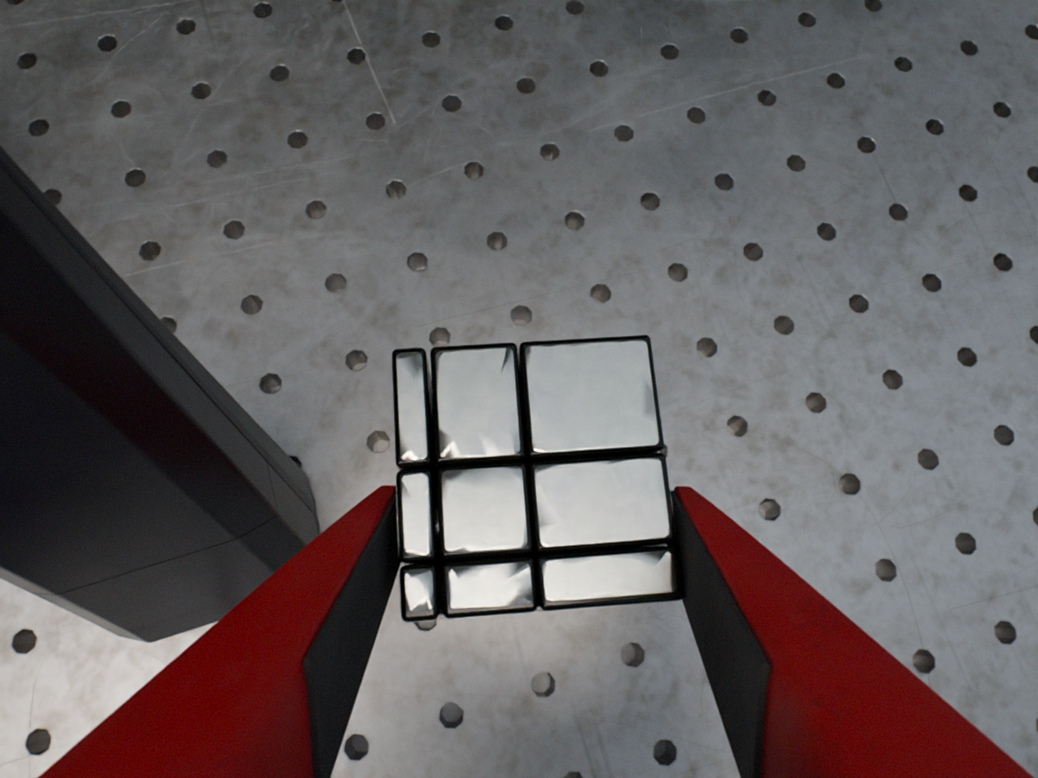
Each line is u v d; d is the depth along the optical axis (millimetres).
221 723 92
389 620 211
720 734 207
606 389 171
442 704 206
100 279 107
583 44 263
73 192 240
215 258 236
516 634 211
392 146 249
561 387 171
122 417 117
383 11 263
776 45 267
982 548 224
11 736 199
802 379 235
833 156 256
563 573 160
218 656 107
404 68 257
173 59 254
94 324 103
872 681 100
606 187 249
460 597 158
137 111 248
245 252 237
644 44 264
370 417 226
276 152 247
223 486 147
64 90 249
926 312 243
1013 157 259
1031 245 251
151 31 257
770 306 241
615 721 207
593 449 168
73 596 160
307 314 233
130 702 97
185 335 230
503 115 254
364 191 245
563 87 258
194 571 169
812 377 235
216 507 149
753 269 244
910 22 272
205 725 92
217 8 260
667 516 164
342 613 126
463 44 261
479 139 252
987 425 234
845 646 109
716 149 255
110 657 205
